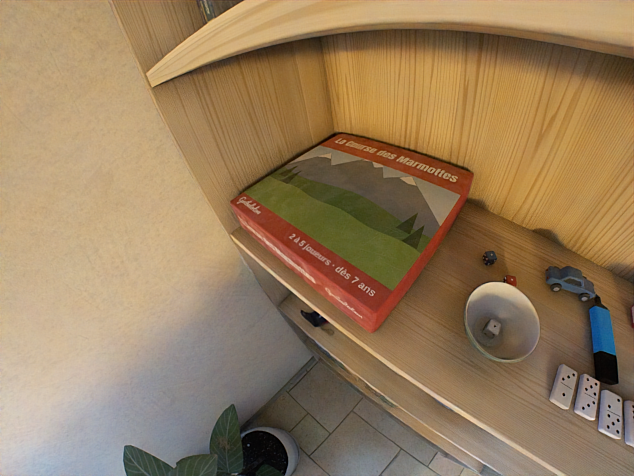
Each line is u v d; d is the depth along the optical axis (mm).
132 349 376
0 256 159
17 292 185
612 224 191
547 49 154
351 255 255
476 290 219
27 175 165
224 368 652
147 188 305
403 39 271
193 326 490
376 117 408
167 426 544
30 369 211
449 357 217
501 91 227
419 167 352
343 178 360
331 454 888
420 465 769
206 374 596
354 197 323
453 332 236
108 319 318
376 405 977
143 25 172
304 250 271
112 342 335
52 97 156
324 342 558
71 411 283
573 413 131
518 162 267
